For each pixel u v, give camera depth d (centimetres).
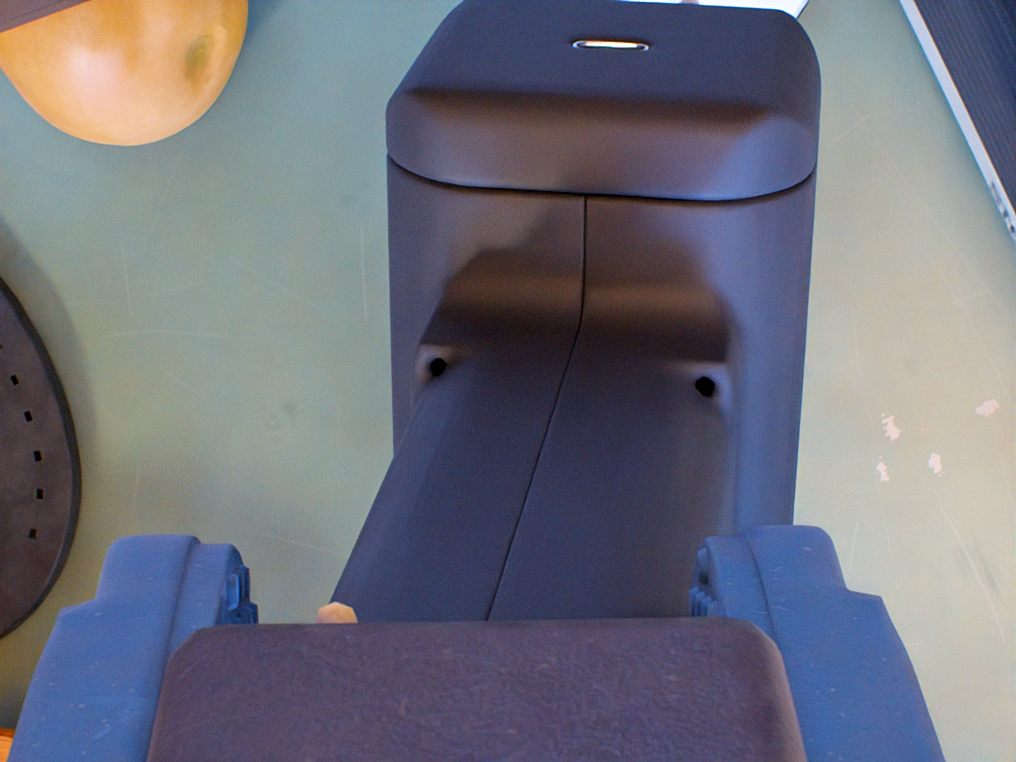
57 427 57.4
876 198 54.8
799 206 23.8
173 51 52.4
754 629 10.8
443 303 24.1
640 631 10.7
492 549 19.4
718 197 23.2
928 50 51.6
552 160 23.3
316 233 57.1
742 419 24.5
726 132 22.9
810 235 24.4
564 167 23.3
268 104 57.3
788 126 23.2
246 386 57.5
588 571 19.1
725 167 23.0
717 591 16.9
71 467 57.4
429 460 21.1
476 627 10.8
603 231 23.5
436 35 25.8
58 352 58.3
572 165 23.3
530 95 23.4
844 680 15.3
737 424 24.3
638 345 23.3
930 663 54.8
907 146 54.7
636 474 20.8
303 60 57.1
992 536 54.5
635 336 23.5
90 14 51.1
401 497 20.6
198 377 57.7
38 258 58.3
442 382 23.1
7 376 57.6
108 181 58.0
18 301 58.2
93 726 14.8
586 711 10.1
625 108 23.2
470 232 23.8
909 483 54.8
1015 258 54.3
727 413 23.1
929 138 54.6
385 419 56.9
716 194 23.2
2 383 57.6
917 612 54.8
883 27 54.7
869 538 55.0
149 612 16.2
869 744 14.6
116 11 51.2
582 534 19.6
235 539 57.6
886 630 16.0
